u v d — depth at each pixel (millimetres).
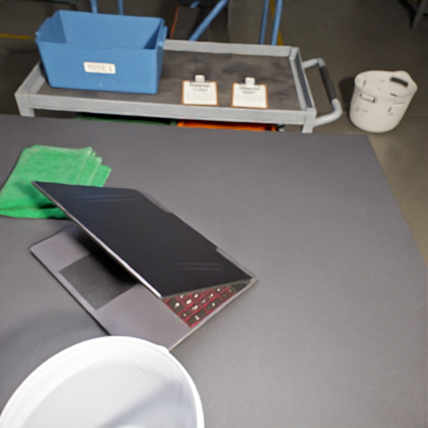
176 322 762
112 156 1153
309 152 1214
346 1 5123
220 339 763
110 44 1647
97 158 1111
